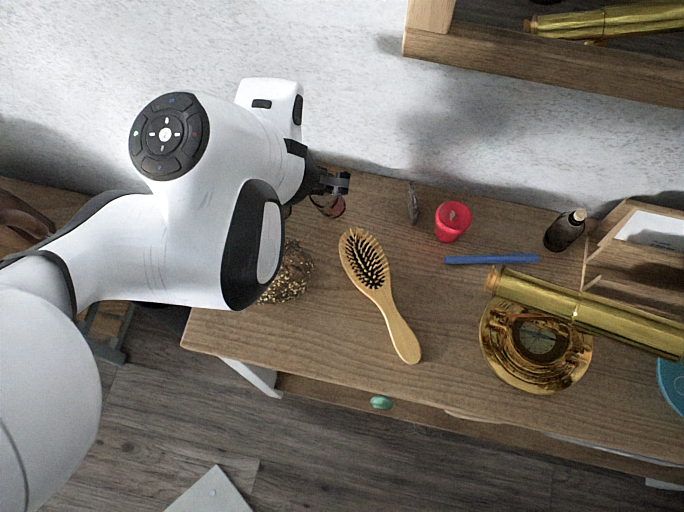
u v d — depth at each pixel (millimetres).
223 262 438
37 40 750
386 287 804
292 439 1504
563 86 571
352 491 1462
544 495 1462
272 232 476
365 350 784
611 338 596
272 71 697
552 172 766
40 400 253
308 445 1500
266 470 1478
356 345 786
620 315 587
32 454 246
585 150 703
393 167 851
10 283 350
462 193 866
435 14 520
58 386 263
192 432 1509
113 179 1159
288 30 621
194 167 405
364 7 564
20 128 1027
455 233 785
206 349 783
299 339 789
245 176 454
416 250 834
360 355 782
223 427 1514
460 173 823
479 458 1492
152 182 414
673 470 1297
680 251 773
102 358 1438
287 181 536
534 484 1471
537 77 567
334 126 782
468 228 847
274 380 1343
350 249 814
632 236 771
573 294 608
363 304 806
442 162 806
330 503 1452
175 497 1455
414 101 689
